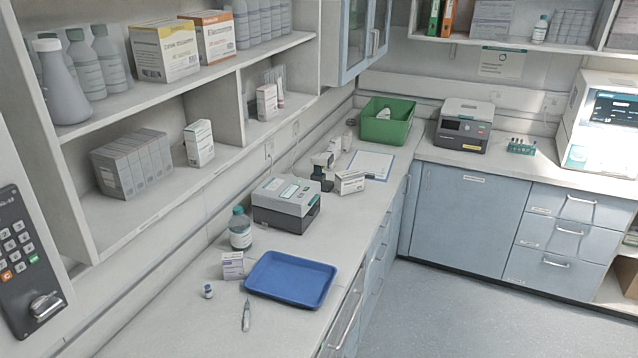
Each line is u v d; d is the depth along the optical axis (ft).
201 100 4.170
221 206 5.444
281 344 3.987
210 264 4.974
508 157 7.682
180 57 3.348
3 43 2.004
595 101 6.760
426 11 8.352
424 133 8.627
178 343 3.979
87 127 2.497
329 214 5.947
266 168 6.433
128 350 3.902
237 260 4.597
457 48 8.436
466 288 8.756
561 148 7.534
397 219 8.141
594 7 7.251
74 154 3.236
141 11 3.547
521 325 7.912
